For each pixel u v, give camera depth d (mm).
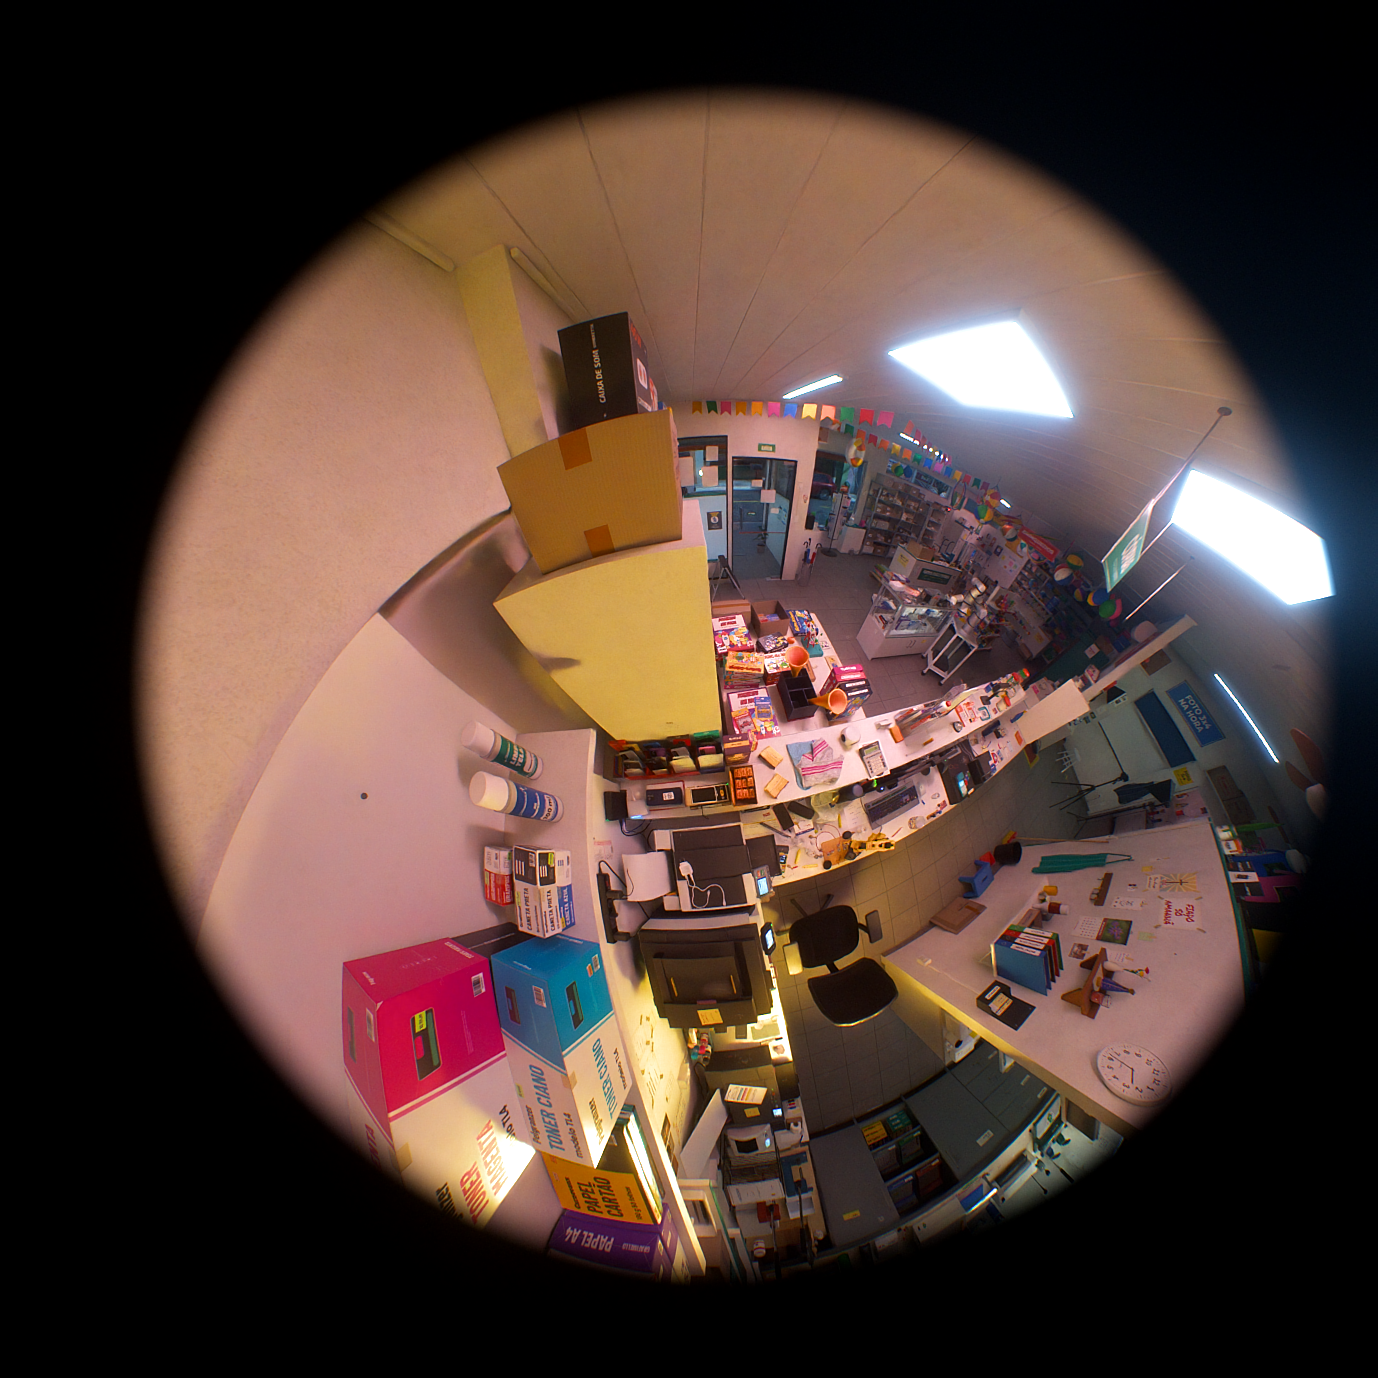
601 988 134
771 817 1187
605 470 229
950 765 1200
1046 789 1465
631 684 638
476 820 229
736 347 401
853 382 600
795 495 2595
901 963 728
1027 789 1576
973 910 810
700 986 367
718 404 1429
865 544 4661
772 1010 459
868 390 646
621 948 456
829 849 1073
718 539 3125
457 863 146
